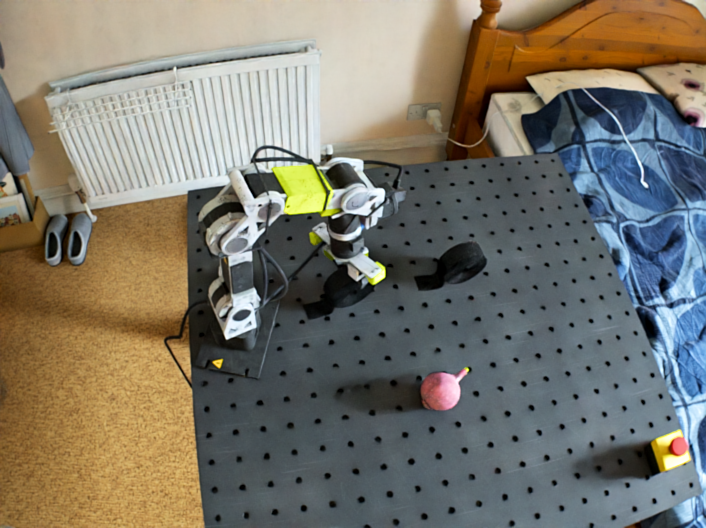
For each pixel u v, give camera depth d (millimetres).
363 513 887
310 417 984
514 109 2010
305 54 1793
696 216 1716
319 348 1065
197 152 2056
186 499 1644
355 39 1926
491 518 886
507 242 1233
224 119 1954
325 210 844
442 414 998
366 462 941
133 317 2017
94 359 1905
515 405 1012
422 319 1112
